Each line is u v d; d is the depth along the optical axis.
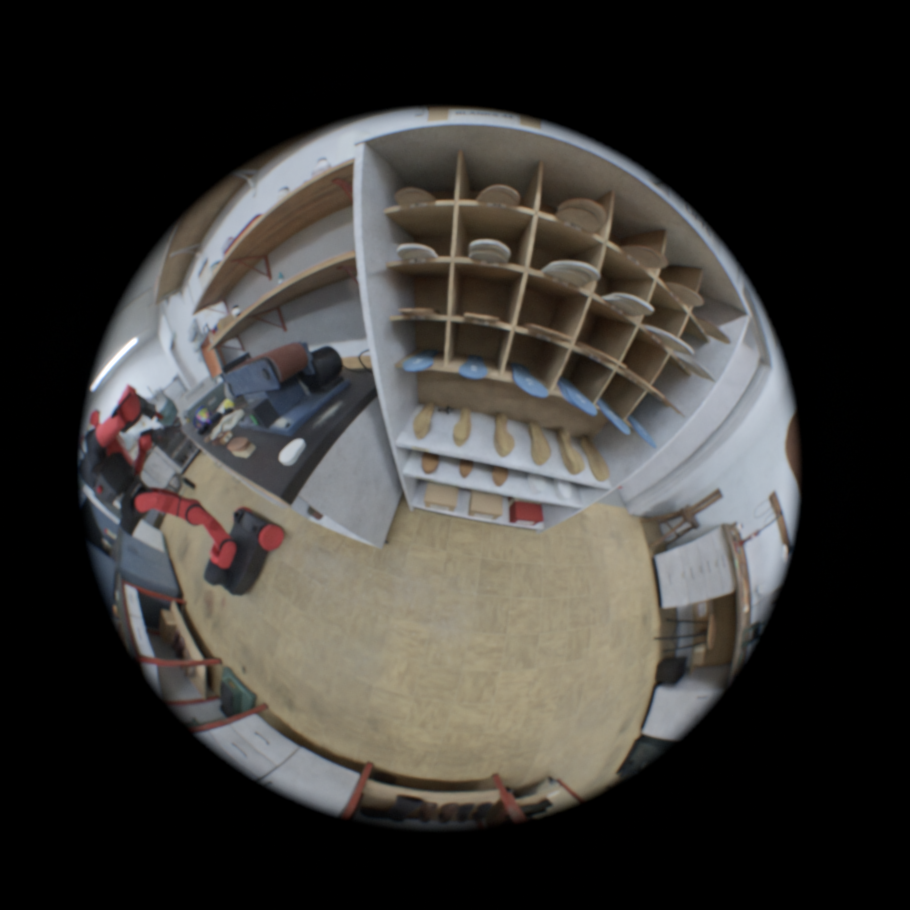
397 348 0.415
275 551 0.826
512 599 0.788
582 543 0.985
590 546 0.963
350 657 0.522
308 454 0.303
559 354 0.327
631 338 0.183
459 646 0.624
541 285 0.229
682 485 0.594
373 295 0.230
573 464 0.503
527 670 0.491
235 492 1.052
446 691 0.443
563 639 0.580
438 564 0.927
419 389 0.700
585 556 0.918
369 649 0.574
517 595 0.801
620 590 0.695
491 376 0.404
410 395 0.632
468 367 0.408
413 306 0.411
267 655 0.353
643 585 0.655
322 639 0.554
